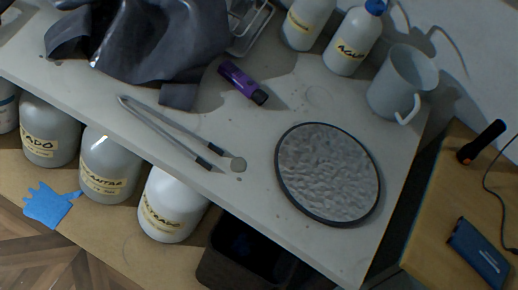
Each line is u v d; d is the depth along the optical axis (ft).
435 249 2.645
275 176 2.786
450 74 2.763
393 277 2.875
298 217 2.707
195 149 2.838
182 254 4.846
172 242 4.836
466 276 2.591
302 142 2.818
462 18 2.412
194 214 4.286
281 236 2.673
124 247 4.871
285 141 2.819
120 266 4.813
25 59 3.044
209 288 4.713
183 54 2.824
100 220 4.959
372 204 2.695
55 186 5.076
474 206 2.736
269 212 2.716
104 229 4.930
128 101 2.941
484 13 2.290
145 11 3.093
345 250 2.645
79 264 5.414
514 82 2.458
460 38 2.519
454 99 2.879
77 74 3.004
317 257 2.633
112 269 5.394
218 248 4.856
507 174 2.817
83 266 5.407
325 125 2.858
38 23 3.139
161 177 4.244
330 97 2.968
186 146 2.844
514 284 2.570
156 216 4.485
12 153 5.197
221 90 2.970
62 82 2.986
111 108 2.925
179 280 4.766
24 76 3.002
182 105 2.885
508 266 2.553
